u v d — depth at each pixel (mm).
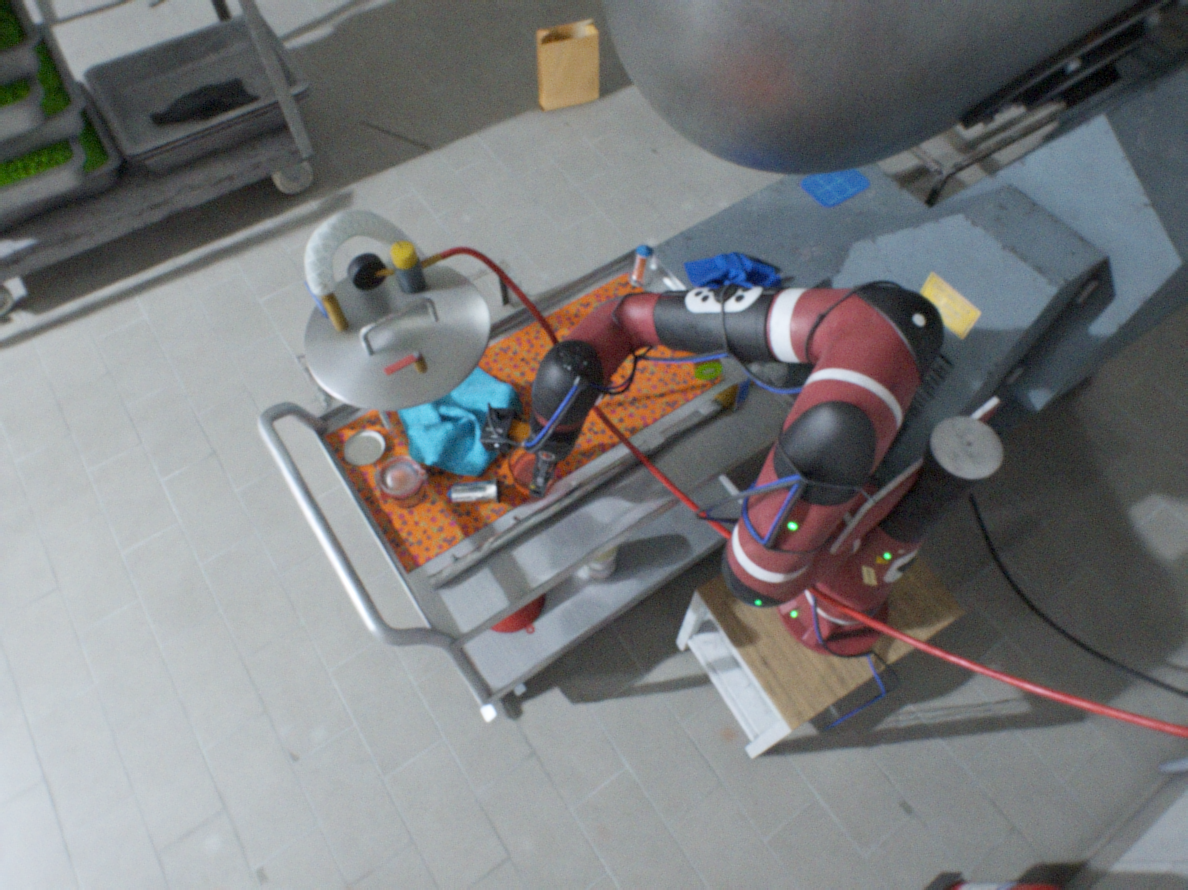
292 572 1908
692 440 1389
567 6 3040
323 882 1584
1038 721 1732
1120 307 1206
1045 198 1219
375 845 1616
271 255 2413
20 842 1621
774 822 1635
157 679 1783
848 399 752
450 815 1644
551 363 1021
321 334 1065
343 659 1804
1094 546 1935
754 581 1034
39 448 2081
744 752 1703
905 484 946
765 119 1207
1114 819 1636
